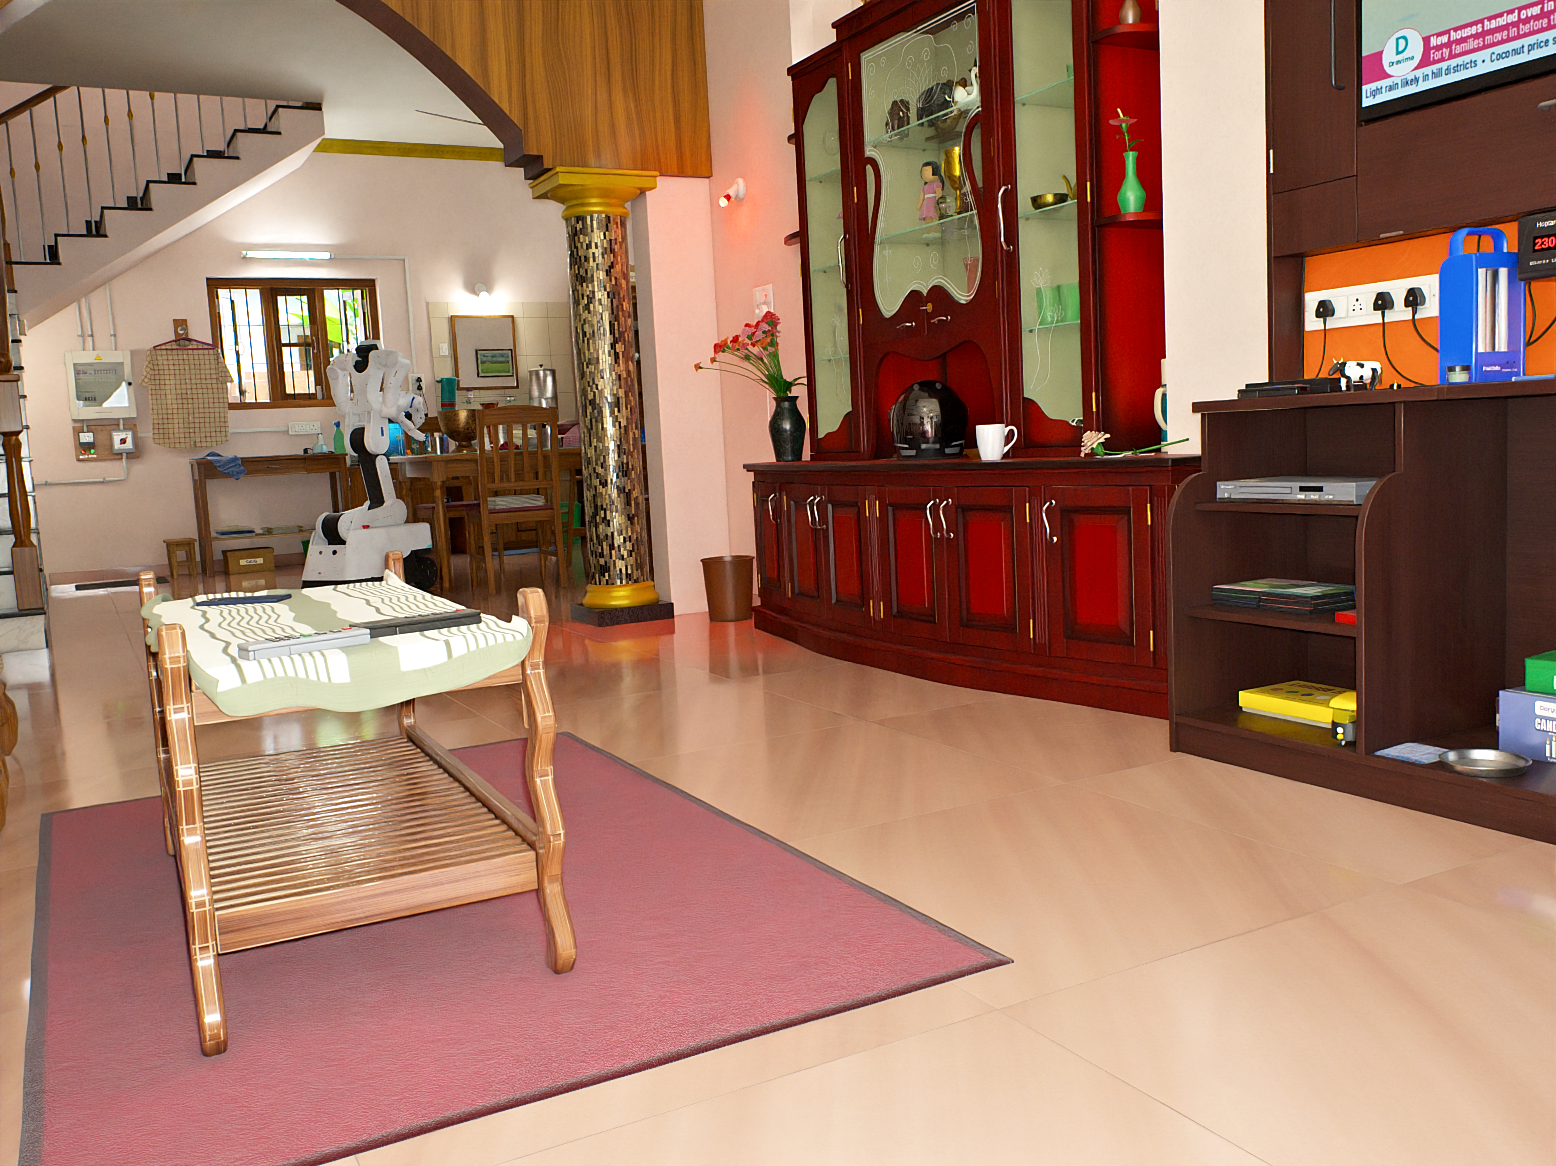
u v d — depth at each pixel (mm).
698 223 5786
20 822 2948
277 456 9281
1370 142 2811
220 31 7207
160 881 2459
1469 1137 1387
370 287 10095
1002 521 3730
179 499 9489
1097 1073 1564
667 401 5777
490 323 10434
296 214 9722
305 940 2118
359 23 7195
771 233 5353
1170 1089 1518
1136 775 2855
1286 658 3180
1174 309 3494
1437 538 2638
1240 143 3252
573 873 2381
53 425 9082
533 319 10615
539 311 10633
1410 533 2598
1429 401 2597
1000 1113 1484
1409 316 2871
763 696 3936
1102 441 3491
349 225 9904
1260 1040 1624
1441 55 2649
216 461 9059
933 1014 1744
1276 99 3009
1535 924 1937
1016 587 3731
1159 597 3360
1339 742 2643
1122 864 2291
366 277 9989
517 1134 1494
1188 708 3038
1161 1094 1508
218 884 1861
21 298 8037
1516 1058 1547
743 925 2084
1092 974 1843
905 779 2921
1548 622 2683
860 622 4365
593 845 2541
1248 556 3094
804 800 2795
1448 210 2672
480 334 10403
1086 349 3659
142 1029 1814
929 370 4810
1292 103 2973
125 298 9234
